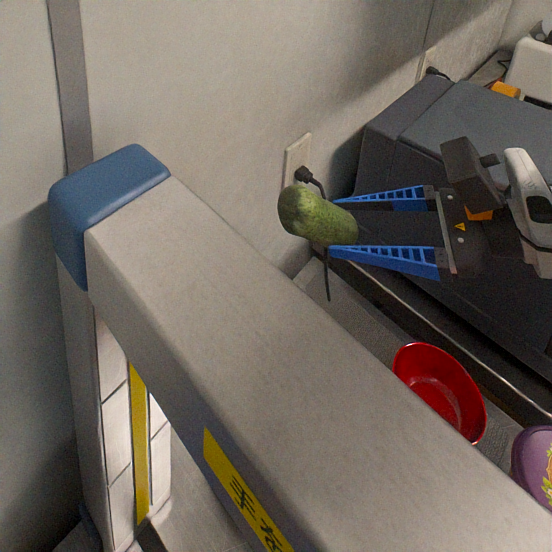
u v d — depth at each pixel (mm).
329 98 753
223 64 503
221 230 304
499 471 199
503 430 604
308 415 212
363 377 228
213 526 507
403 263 481
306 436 205
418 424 212
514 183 460
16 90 329
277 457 197
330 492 188
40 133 354
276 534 194
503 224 471
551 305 609
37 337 419
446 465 199
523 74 1387
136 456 441
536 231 440
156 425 450
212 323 247
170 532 501
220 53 493
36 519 497
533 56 1357
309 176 705
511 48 1762
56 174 378
